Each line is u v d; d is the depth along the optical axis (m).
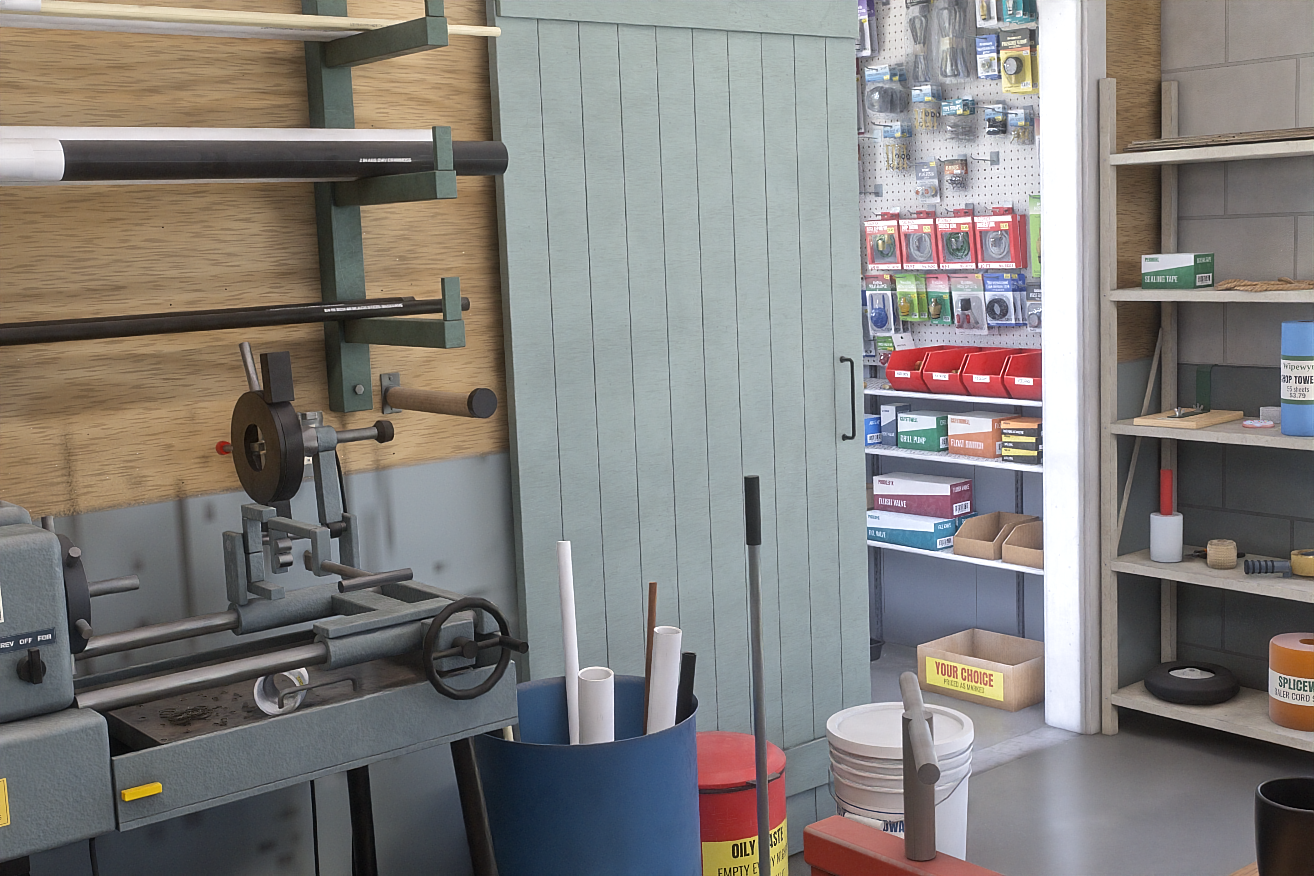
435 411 2.801
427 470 3.009
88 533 2.608
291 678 2.325
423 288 2.973
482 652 2.490
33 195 2.512
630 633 3.280
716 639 3.435
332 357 2.834
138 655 2.678
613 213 3.169
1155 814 3.818
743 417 3.435
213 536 2.747
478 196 3.034
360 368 2.837
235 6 2.699
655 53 3.205
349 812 2.959
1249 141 3.899
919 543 4.924
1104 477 4.320
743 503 3.455
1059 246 4.299
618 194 3.173
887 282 5.103
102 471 2.615
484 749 2.748
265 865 2.858
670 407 3.304
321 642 2.303
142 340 2.641
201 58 2.668
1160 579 4.600
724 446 3.406
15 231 2.499
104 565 2.629
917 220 5.002
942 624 5.279
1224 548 4.155
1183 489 4.507
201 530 2.732
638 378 3.242
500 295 3.083
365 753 2.285
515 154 3.011
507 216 3.010
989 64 4.728
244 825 2.826
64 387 2.566
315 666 2.602
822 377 3.578
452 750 2.430
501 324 3.090
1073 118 4.217
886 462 5.392
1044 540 4.460
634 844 2.701
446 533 3.047
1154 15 4.371
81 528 2.600
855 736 3.352
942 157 4.993
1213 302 4.366
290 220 2.793
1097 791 3.985
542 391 3.093
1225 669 4.340
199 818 2.770
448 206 2.994
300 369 2.827
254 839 2.840
